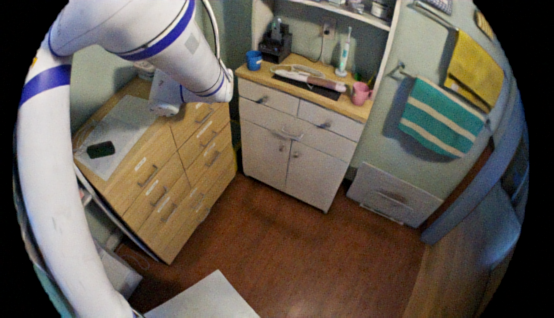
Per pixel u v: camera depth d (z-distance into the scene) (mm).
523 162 1371
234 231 1670
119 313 291
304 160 1446
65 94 201
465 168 1207
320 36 1182
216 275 658
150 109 675
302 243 1637
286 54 1273
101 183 771
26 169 146
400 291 1399
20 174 141
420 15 801
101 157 841
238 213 1752
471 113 883
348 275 1499
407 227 1704
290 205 1806
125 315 304
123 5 137
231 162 1724
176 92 676
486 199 1841
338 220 1744
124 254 1483
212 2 1293
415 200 1493
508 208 1734
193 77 450
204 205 1601
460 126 957
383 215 1762
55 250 187
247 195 1840
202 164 1378
